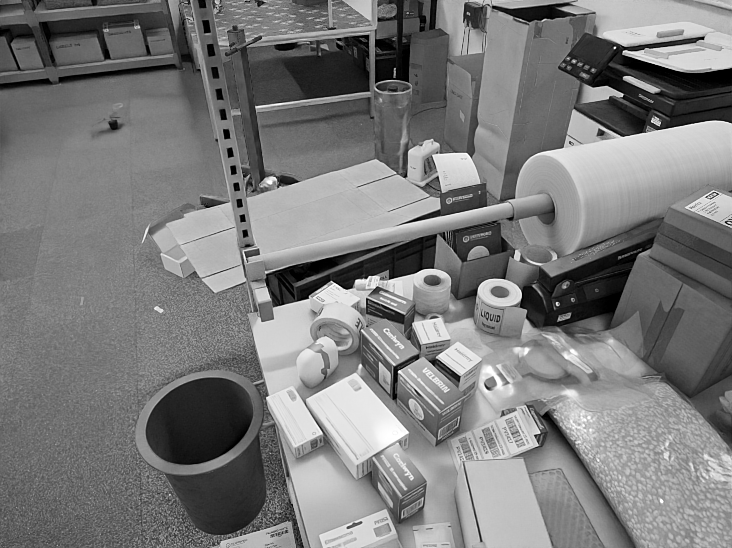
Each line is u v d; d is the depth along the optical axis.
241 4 4.472
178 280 2.749
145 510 1.795
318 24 3.938
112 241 3.031
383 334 1.023
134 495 1.837
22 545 1.710
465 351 0.993
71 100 4.749
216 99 0.917
